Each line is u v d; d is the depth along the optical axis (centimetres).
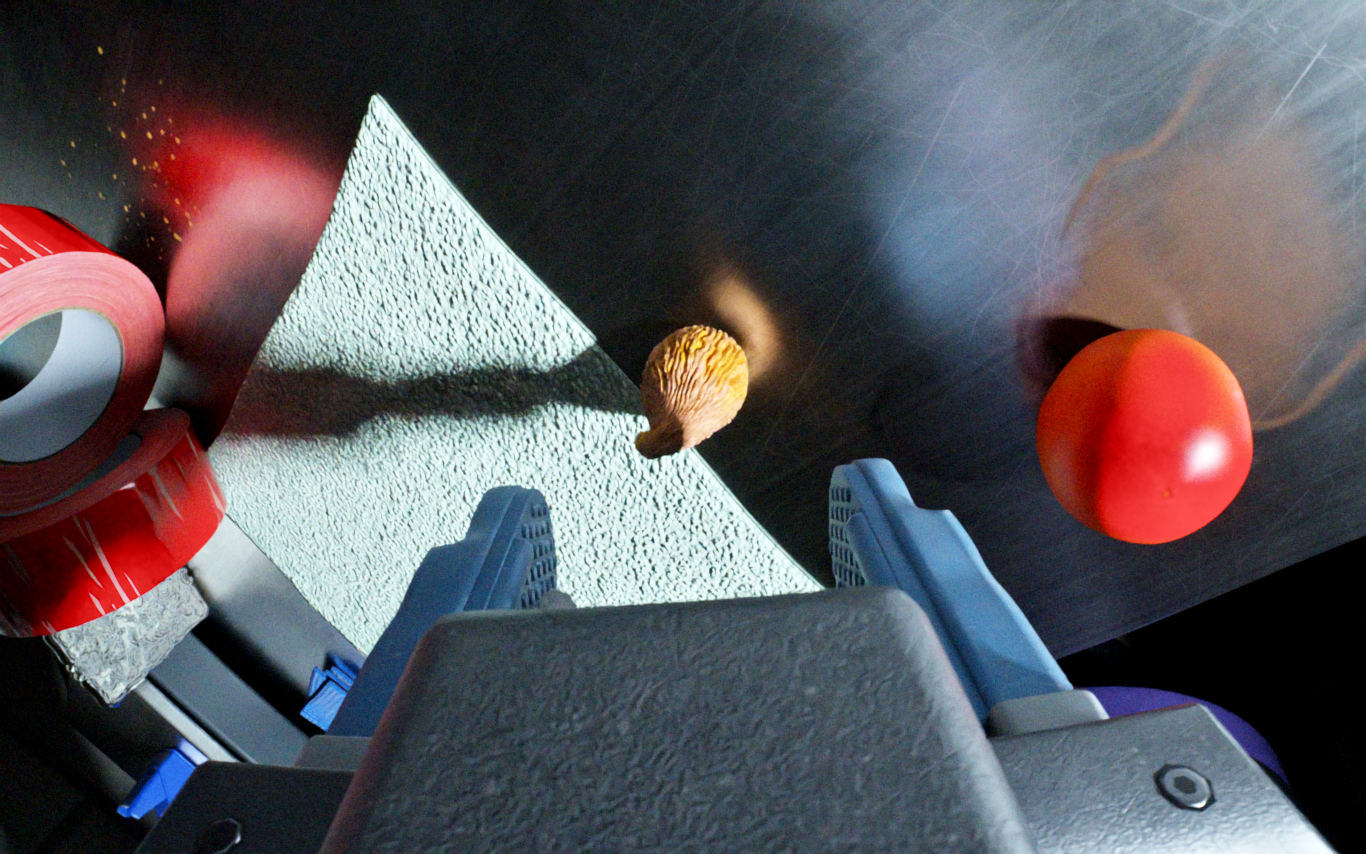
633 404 24.3
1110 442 15.2
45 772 57.5
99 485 26.4
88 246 24.7
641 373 23.8
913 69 16.6
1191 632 122.4
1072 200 16.9
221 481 35.7
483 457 28.0
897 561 9.8
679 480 25.4
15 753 56.5
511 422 26.6
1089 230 17.1
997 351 19.6
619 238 21.5
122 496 25.9
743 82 18.0
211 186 25.5
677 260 21.3
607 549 28.5
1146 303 17.4
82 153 27.0
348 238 24.5
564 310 23.4
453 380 26.4
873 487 11.9
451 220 22.8
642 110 19.2
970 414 20.8
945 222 18.3
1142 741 5.0
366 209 23.6
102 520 25.2
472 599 9.8
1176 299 17.1
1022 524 22.1
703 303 21.8
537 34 18.9
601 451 25.9
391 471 30.3
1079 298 18.0
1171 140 15.3
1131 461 14.9
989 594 8.7
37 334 35.9
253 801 5.2
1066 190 16.8
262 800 5.2
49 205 29.6
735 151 19.1
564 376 24.6
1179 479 14.4
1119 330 18.0
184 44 22.5
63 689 62.2
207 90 23.2
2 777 54.9
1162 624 123.7
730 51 17.7
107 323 27.3
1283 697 122.9
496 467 28.1
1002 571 23.3
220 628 46.5
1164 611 22.0
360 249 24.6
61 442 27.8
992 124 16.6
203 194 25.9
